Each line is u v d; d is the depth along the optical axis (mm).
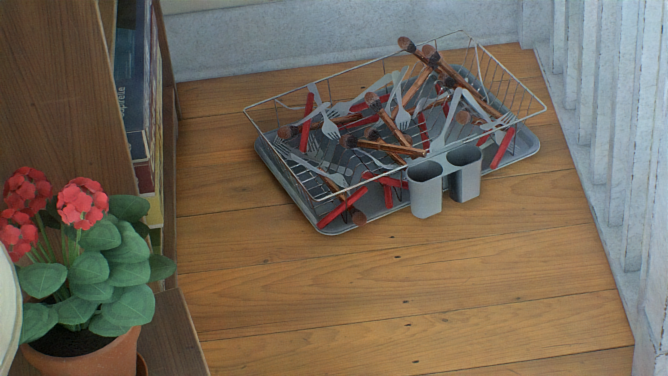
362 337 2280
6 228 1454
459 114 2503
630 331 2240
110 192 1873
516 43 2865
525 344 2239
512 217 2468
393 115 2620
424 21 2828
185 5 2766
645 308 2051
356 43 2848
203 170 2634
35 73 1731
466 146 2479
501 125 2614
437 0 2797
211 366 2257
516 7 2826
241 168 2630
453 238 2440
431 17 2823
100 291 1512
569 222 2447
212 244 2477
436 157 2457
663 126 1953
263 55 2845
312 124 2635
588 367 2191
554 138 2625
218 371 2248
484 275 2366
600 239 2408
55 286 1484
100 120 1791
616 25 2142
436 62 2652
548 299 2310
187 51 2820
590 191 2474
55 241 1921
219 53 2831
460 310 2308
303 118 2699
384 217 2495
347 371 2227
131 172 1853
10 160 1819
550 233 2430
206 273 2423
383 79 2709
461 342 2254
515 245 2414
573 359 2206
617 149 2282
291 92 2636
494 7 2821
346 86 2797
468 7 2815
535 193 2511
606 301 2296
